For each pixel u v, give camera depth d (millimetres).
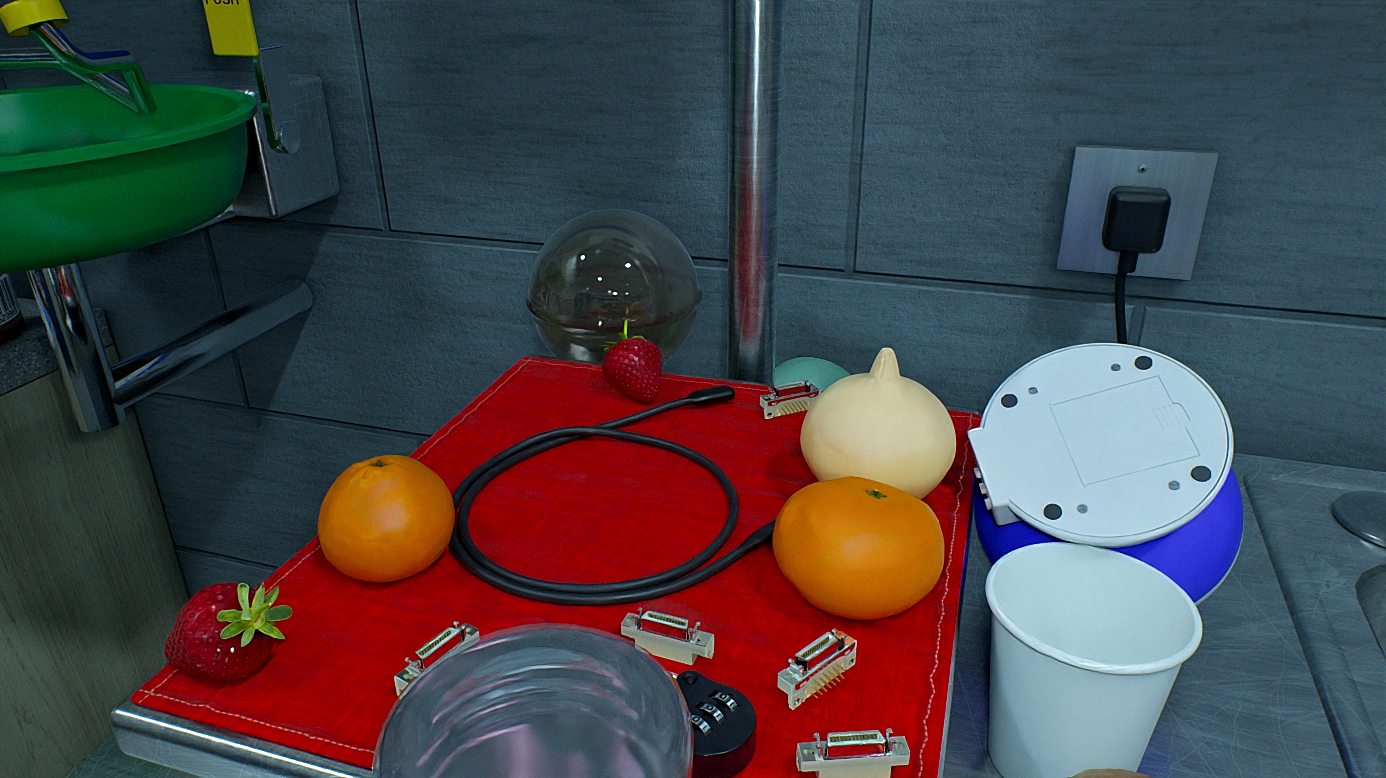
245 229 900
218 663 360
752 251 599
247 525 1075
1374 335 635
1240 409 682
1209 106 611
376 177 830
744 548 440
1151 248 623
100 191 552
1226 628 524
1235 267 645
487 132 779
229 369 982
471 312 858
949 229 694
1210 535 455
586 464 523
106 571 1043
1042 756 409
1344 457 673
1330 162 602
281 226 885
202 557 1124
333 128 823
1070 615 454
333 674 379
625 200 765
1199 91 609
